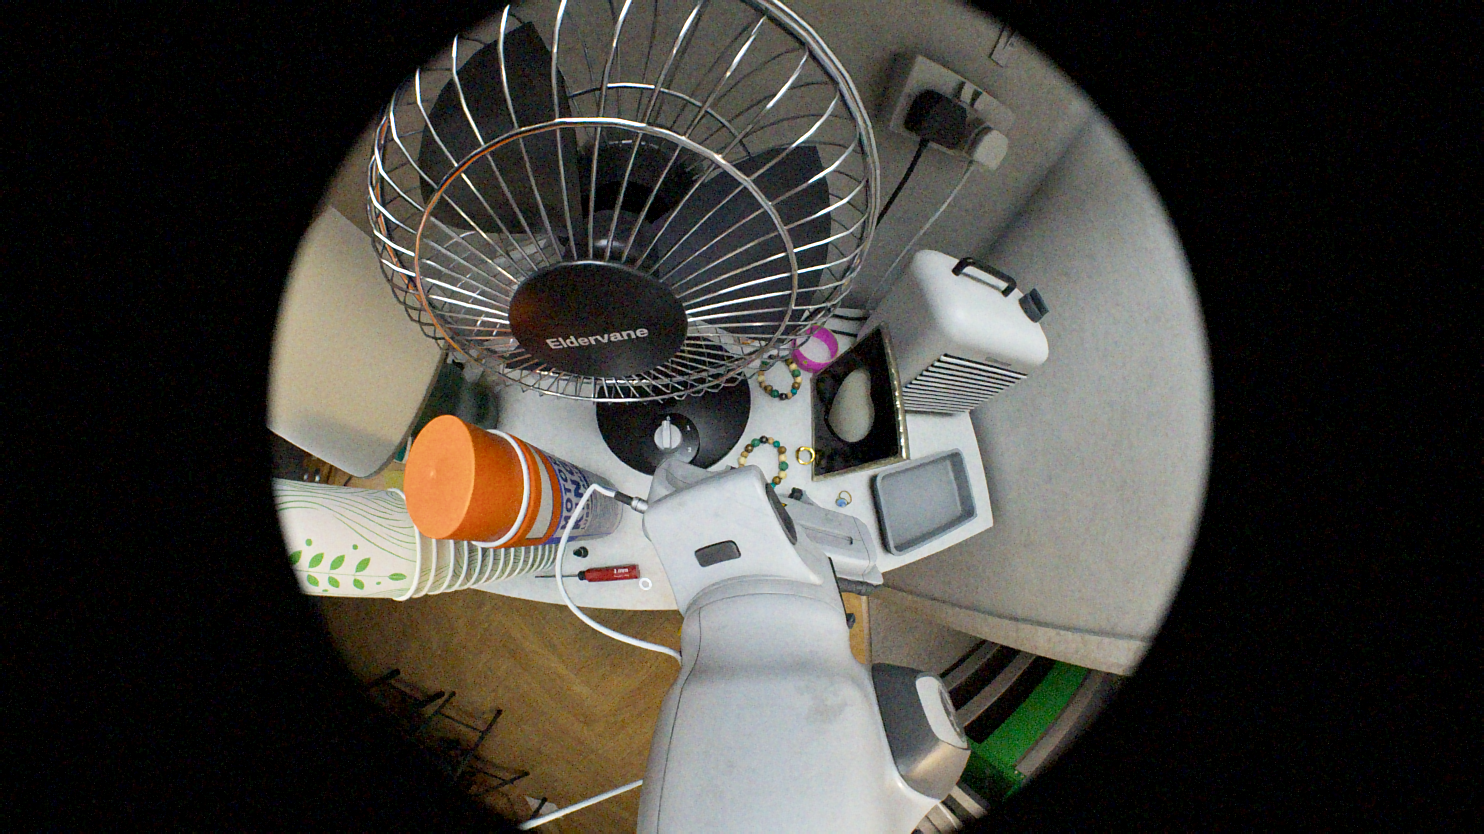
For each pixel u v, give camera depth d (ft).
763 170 0.197
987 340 0.700
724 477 0.427
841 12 0.238
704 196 0.357
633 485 1.116
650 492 0.640
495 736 1.689
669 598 0.964
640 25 0.264
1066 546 0.700
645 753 2.163
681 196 0.436
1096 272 0.500
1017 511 1.049
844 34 0.304
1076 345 0.686
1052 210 0.599
